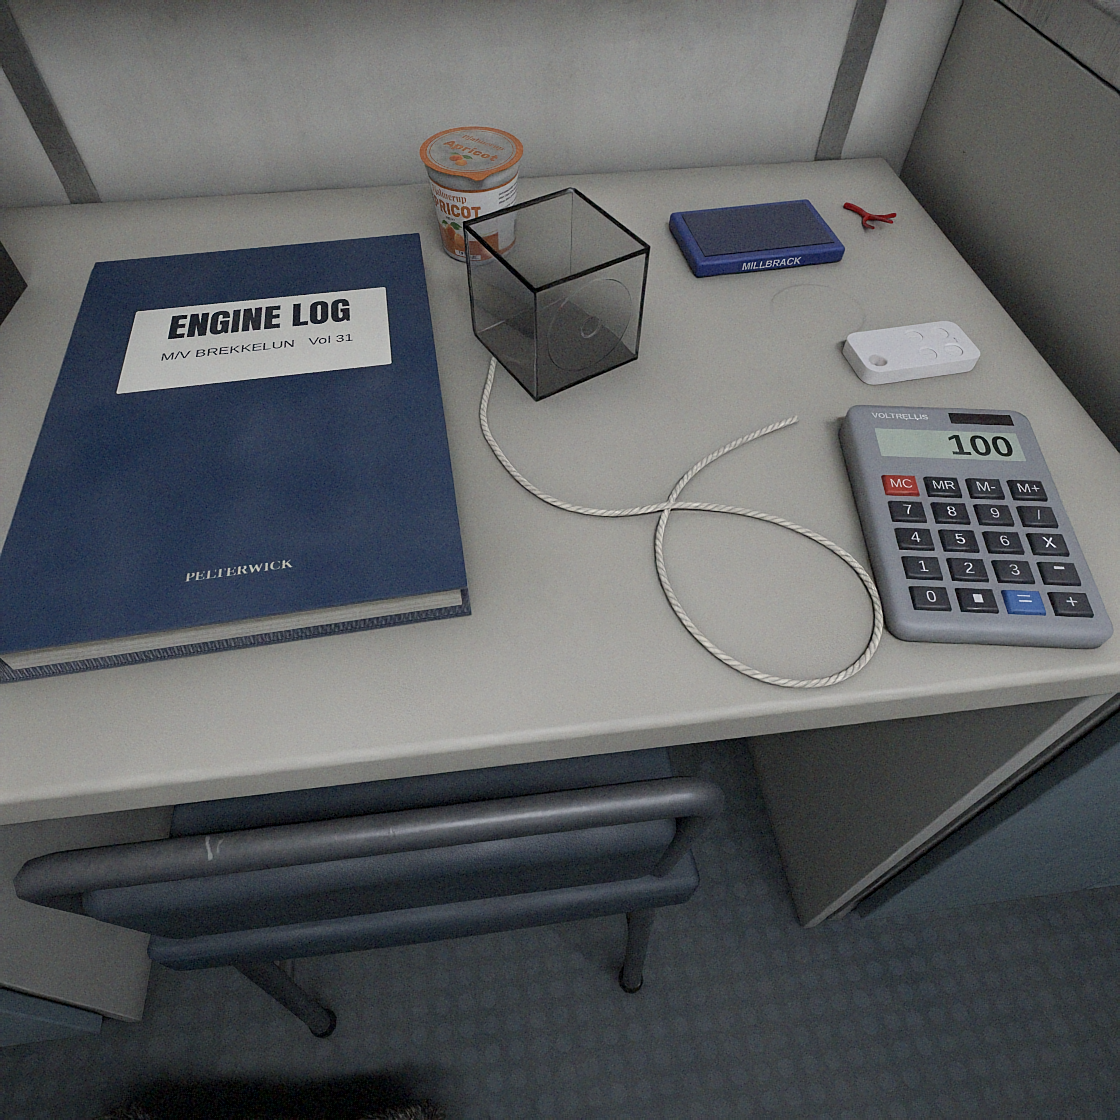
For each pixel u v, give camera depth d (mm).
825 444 436
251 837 359
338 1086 869
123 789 318
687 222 554
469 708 336
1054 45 481
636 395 460
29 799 314
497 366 476
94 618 333
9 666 344
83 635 328
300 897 383
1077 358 485
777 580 378
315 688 342
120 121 554
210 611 336
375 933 530
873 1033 902
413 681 344
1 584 344
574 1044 894
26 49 511
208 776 319
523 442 436
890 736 695
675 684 343
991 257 555
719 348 488
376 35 531
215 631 347
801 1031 903
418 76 555
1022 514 381
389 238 516
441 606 363
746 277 535
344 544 358
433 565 351
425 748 326
